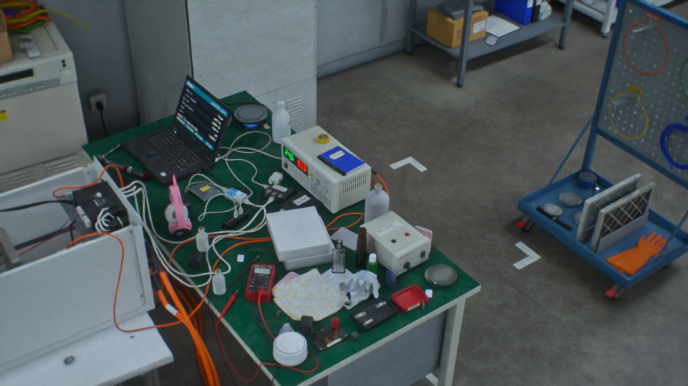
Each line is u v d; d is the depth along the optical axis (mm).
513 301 3825
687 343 3630
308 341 2619
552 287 3901
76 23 4227
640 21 3743
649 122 3894
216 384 2628
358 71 5452
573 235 4003
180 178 3248
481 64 5556
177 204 2899
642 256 3873
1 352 2441
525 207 4115
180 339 3608
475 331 3676
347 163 3100
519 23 5598
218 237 2976
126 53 4485
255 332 2645
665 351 3593
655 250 3908
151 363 2524
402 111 5081
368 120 4995
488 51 5296
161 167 3286
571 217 4098
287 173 3309
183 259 2906
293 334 2565
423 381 3451
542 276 3959
